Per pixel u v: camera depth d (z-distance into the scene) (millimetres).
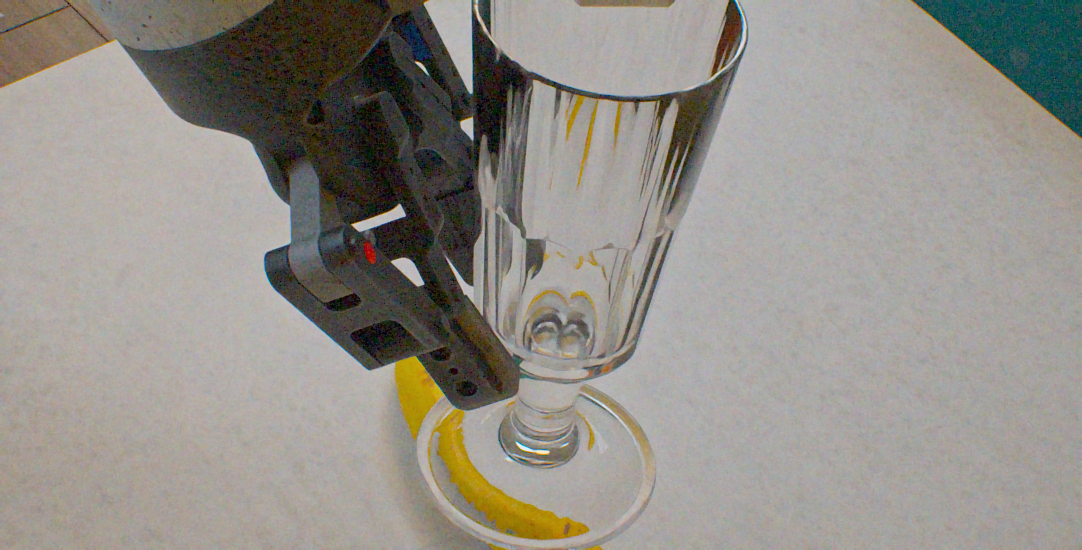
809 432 1146
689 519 1091
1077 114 1451
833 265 1225
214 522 1020
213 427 1052
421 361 752
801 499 1117
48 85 1159
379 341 725
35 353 1052
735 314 1183
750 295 1195
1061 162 1328
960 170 1300
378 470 1061
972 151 1314
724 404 1142
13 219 1099
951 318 1223
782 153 1270
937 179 1291
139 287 1092
